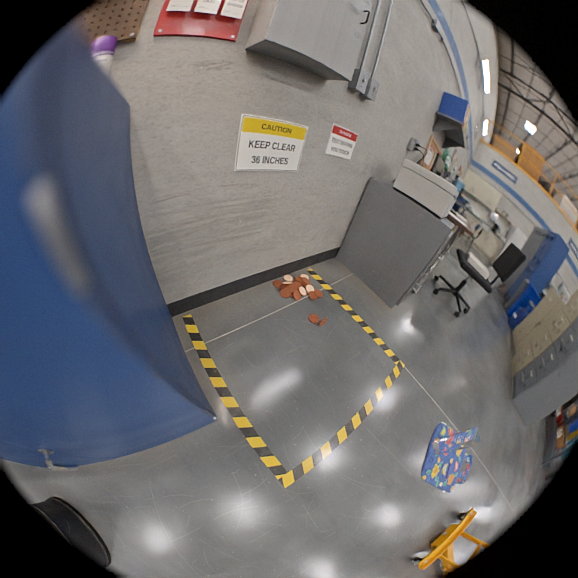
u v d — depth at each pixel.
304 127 0.601
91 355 0.079
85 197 0.067
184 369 0.404
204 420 0.440
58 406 0.069
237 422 0.617
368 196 1.127
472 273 1.135
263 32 0.197
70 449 0.113
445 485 0.344
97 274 0.078
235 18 0.158
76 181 0.052
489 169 3.023
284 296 1.130
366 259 1.312
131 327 0.120
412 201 0.898
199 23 0.137
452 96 0.676
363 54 0.372
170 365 0.234
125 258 0.170
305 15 0.156
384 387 0.818
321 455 0.560
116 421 0.152
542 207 1.616
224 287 0.992
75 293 0.055
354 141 0.782
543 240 1.184
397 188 0.948
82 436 0.119
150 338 0.178
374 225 1.171
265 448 0.560
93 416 0.113
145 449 0.392
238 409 0.657
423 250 0.941
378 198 1.075
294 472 0.498
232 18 0.156
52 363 0.056
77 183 0.054
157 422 0.239
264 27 0.184
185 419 0.319
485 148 2.779
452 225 0.874
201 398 0.444
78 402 0.087
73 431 0.099
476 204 3.977
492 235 3.508
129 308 0.134
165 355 0.231
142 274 0.284
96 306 0.070
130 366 0.111
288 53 0.286
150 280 0.400
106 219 0.113
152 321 0.237
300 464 0.526
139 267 0.268
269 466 0.507
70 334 0.061
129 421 0.174
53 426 0.068
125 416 0.157
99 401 0.108
